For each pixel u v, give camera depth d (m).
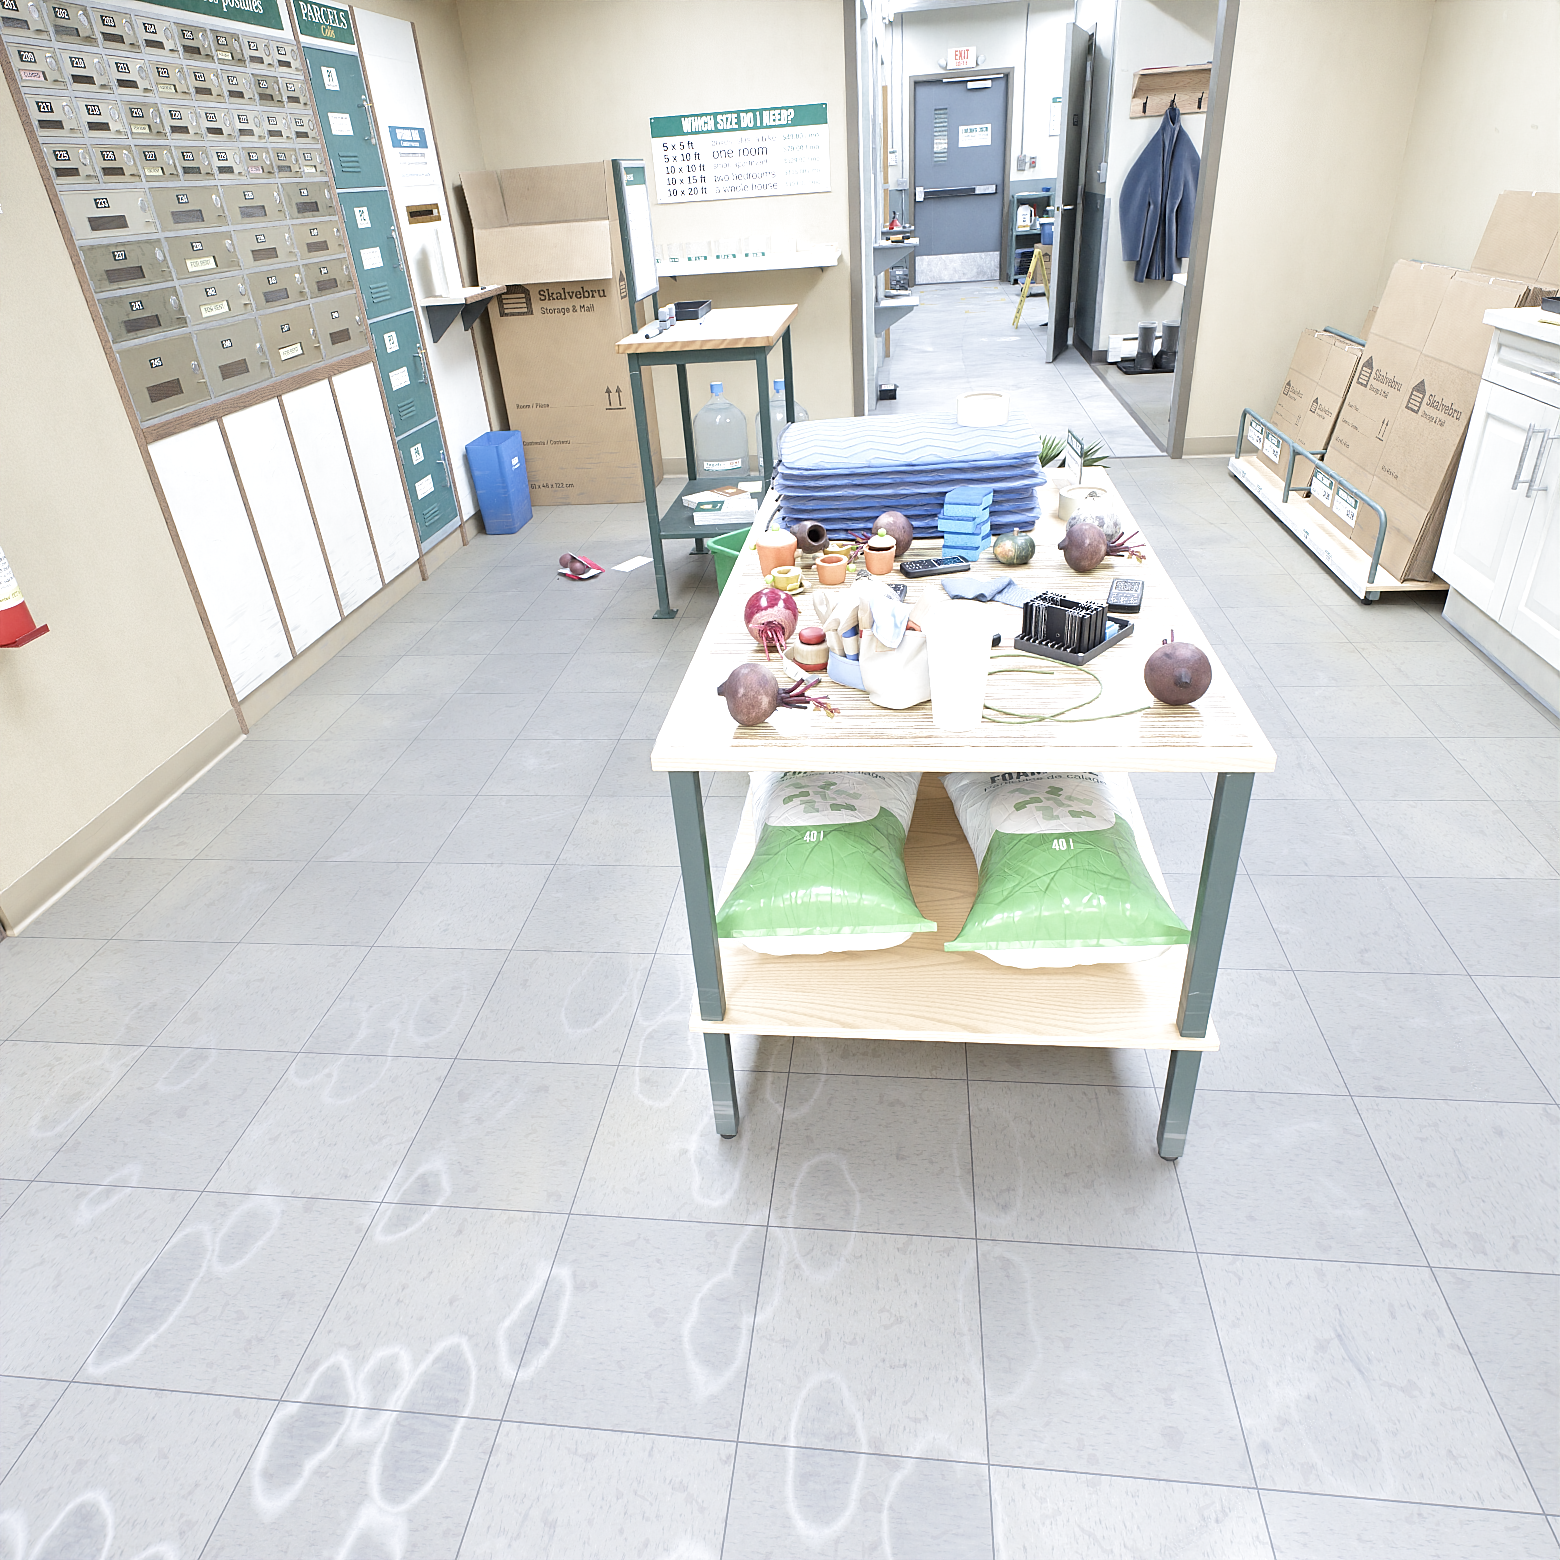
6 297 2.305
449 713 3.165
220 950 2.224
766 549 1.835
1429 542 3.280
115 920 2.345
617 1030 1.934
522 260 4.569
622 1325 1.434
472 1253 1.547
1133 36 6.507
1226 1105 1.691
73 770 2.491
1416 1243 1.461
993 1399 1.316
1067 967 1.618
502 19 4.563
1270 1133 1.638
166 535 2.798
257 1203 1.651
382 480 3.931
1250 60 4.326
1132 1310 1.405
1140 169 6.768
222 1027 2.013
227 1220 1.627
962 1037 1.514
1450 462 3.155
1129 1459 1.246
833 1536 1.197
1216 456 5.107
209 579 2.969
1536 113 3.481
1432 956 1.961
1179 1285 1.431
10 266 2.315
